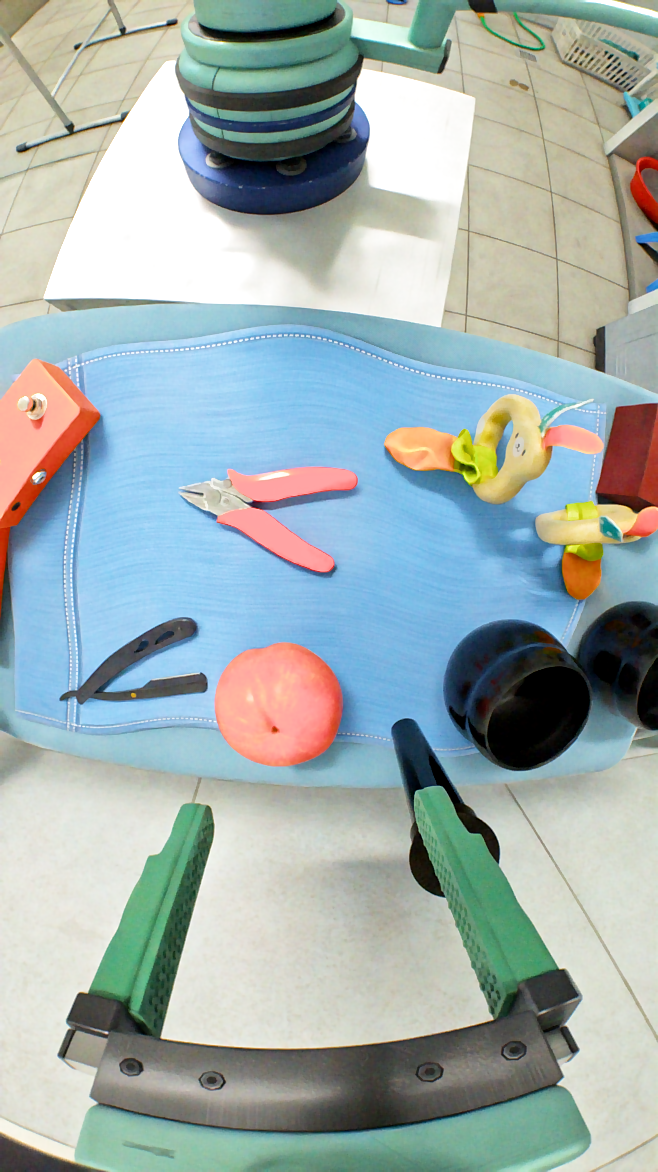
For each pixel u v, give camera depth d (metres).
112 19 0.522
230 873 0.261
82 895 0.209
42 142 0.752
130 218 0.293
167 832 0.291
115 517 0.285
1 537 0.268
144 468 0.279
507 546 0.306
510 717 0.314
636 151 0.759
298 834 0.312
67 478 0.275
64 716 0.315
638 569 0.321
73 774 0.330
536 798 0.363
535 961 0.065
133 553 0.291
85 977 0.148
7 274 0.891
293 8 0.087
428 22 0.105
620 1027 0.112
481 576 0.310
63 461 0.266
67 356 0.257
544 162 0.892
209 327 0.262
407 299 0.332
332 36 0.116
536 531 0.305
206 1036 0.131
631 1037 0.101
